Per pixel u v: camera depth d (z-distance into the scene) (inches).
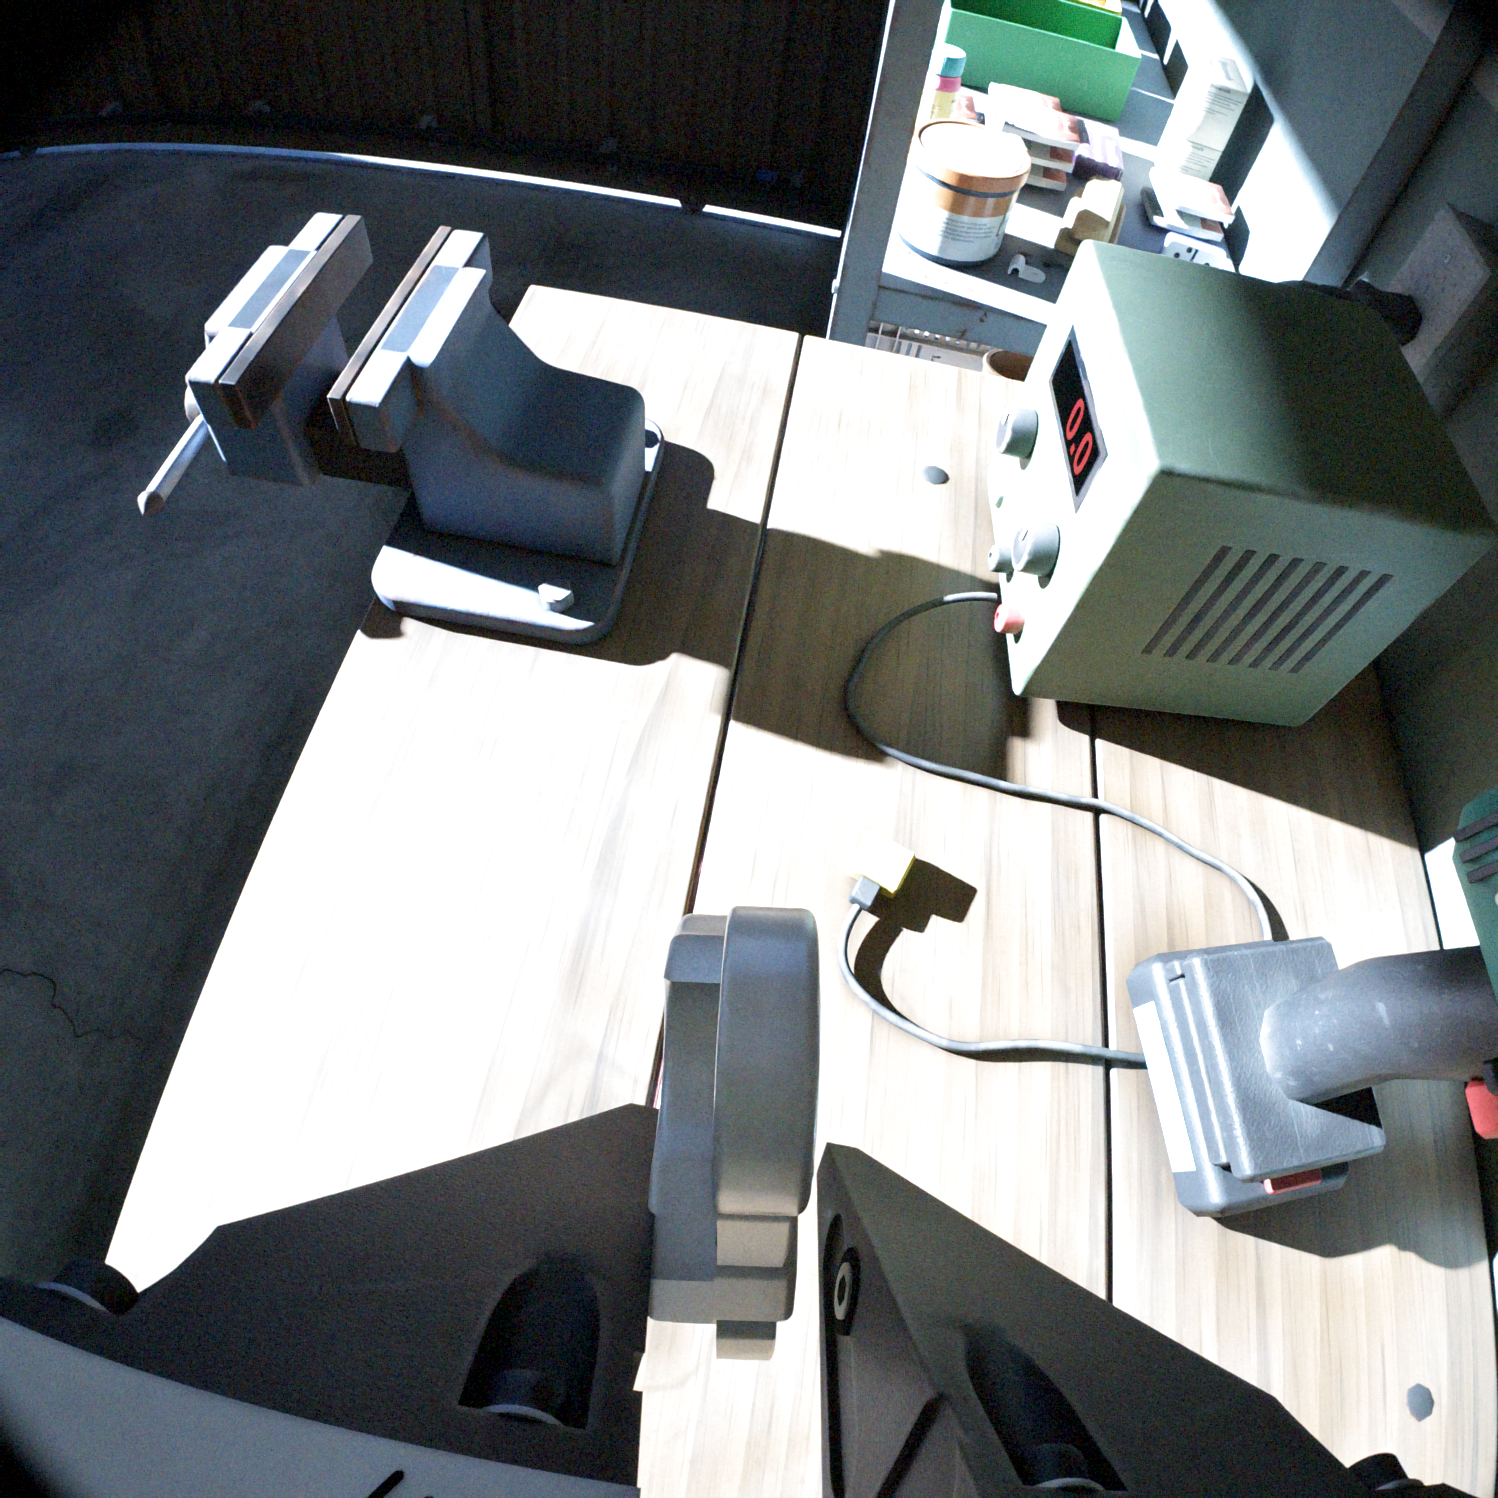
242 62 77.33
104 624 56.83
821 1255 3.92
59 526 60.18
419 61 78.05
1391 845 18.81
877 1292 3.07
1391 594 15.43
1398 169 21.52
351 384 14.33
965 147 26.63
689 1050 3.49
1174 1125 14.42
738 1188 2.51
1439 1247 14.70
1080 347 16.31
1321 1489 2.13
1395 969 11.04
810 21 72.68
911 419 23.25
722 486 21.08
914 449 22.69
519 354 17.41
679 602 19.23
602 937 15.47
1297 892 17.89
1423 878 18.52
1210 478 13.45
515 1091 14.06
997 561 19.06
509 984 14.86
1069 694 18.52
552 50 76.70
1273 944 14.27
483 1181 3.03
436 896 15.40
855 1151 4.30
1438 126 20.22
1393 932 17.75
